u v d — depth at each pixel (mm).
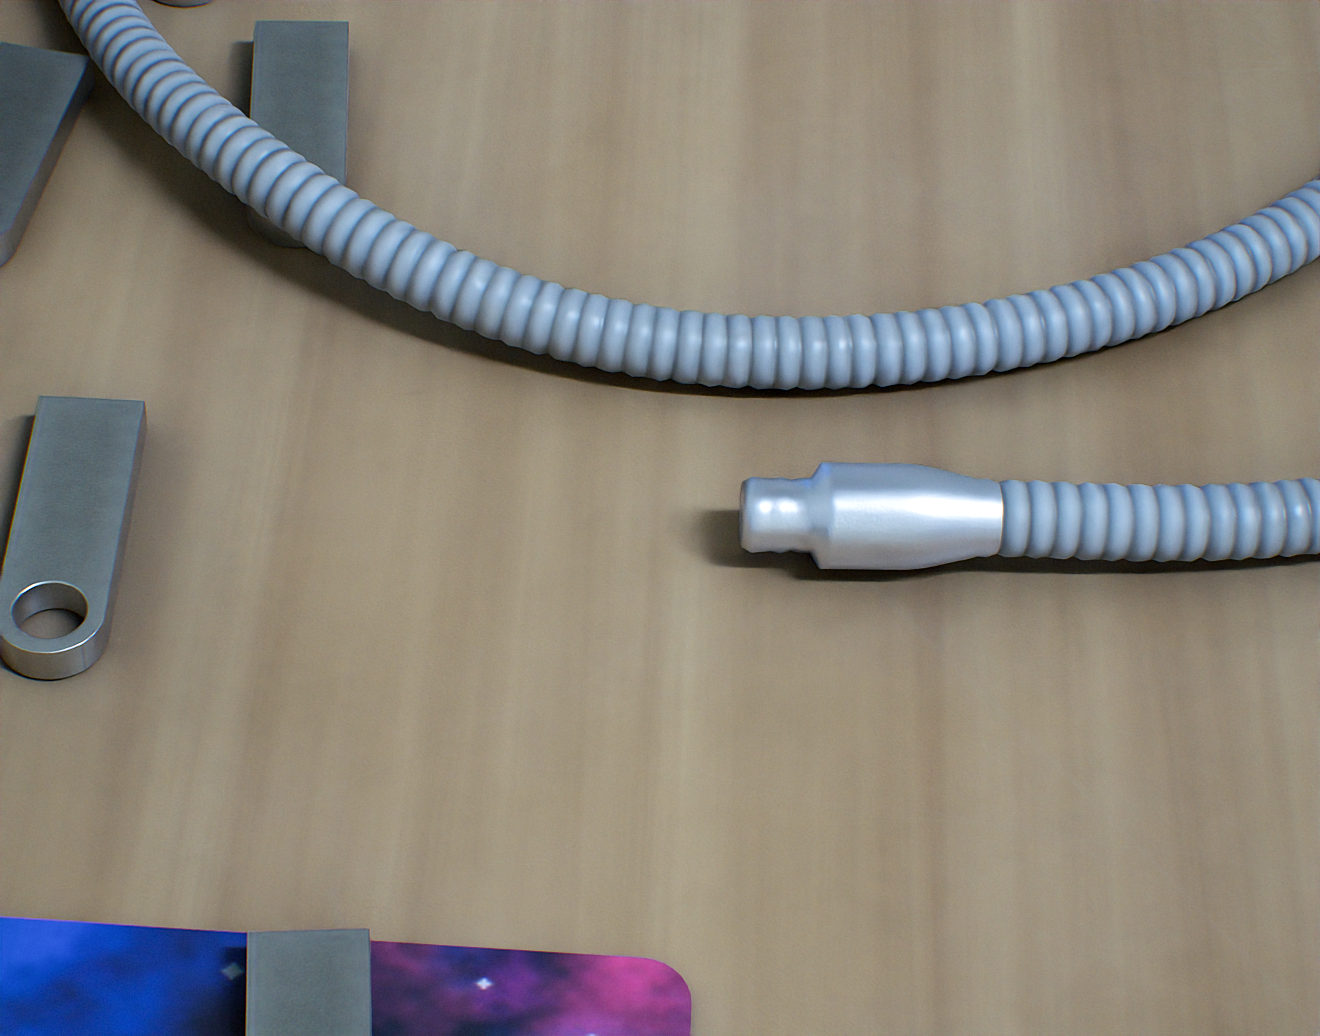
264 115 411
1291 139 424
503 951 330
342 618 361
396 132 417
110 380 385
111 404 375
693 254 404
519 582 366
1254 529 366
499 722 352
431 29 432
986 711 356
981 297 401
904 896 338
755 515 362
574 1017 325
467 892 336
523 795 345
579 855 340
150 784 344
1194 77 432
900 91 428
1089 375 393
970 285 403
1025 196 414
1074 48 435
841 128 422
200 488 373
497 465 378
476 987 327
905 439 384
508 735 351
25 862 336
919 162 418
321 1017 318
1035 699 357
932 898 338
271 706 352
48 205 405
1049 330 387
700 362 382
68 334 390
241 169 392
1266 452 385
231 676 355
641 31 434
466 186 411
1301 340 398
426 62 427
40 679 353
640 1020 325
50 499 364
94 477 367
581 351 383
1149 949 335
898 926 336
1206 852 344
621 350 382
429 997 326
